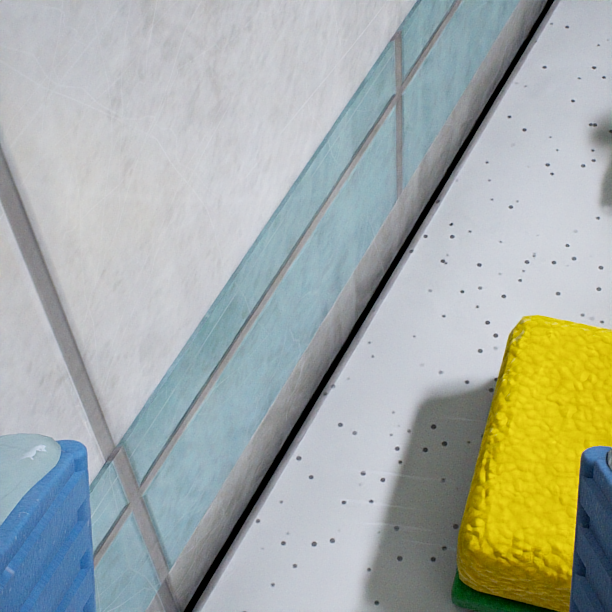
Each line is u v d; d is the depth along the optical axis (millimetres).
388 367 350
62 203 199
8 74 175
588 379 304
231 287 271
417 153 359
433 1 324
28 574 107
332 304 338
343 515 326
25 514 108
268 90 254
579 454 293
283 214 283
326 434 339
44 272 202
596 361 307
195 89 226
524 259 367
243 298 279
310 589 315
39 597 110
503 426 299
